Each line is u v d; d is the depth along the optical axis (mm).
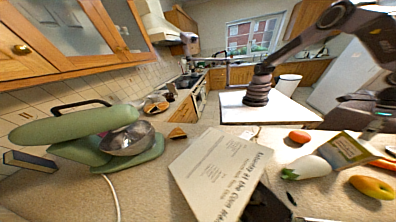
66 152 350
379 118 253
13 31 364
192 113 1553
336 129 994
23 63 381
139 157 471
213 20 2453
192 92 1454
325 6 1818
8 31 354
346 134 333
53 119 305
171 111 889
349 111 871
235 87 782
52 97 629
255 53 2923
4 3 347
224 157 368
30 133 284
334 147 367
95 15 586
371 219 261
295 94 2448
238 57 2936
